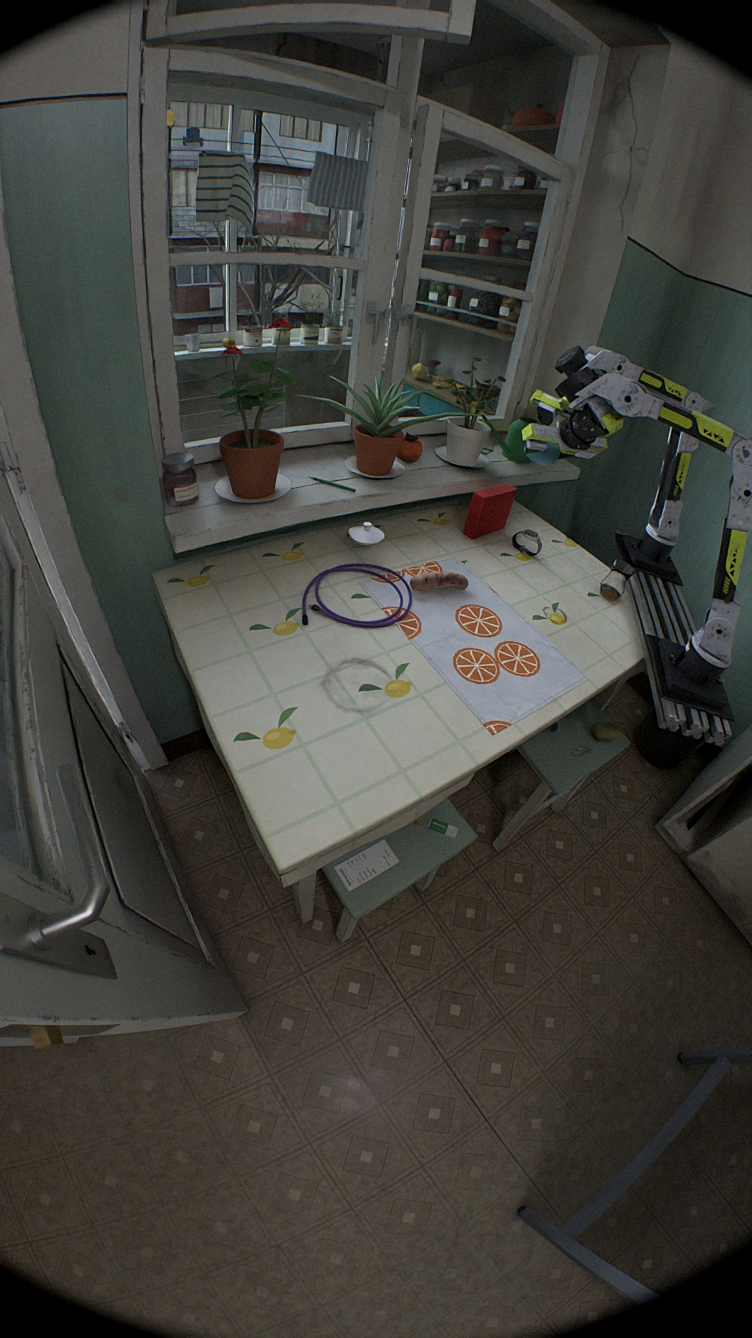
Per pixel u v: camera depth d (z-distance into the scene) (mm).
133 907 509
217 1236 519
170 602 841
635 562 1057
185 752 1423
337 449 1157
